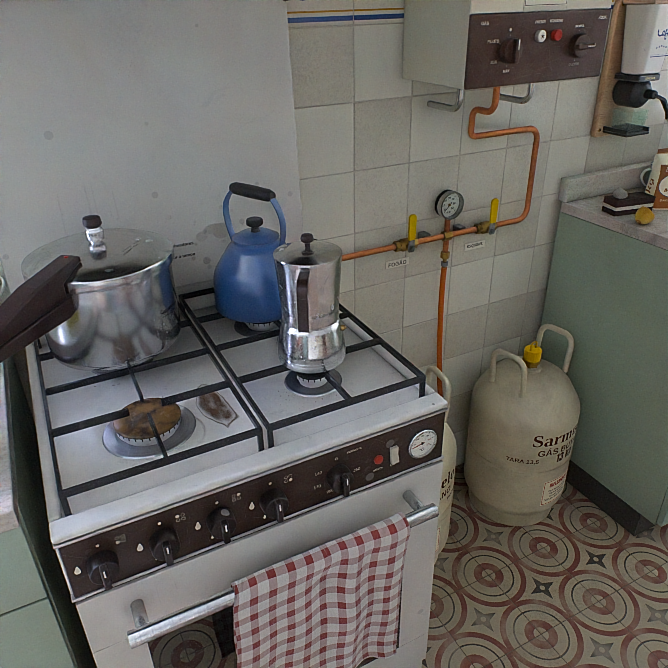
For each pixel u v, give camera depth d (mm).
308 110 1280
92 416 949
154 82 1057
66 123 1019
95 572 744
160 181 1122
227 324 1206
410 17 1267
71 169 1047
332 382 942
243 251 1083
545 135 1611
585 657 1461
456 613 1571
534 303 1882
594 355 1747
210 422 930
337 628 944
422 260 1600
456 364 1837
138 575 805
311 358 941
